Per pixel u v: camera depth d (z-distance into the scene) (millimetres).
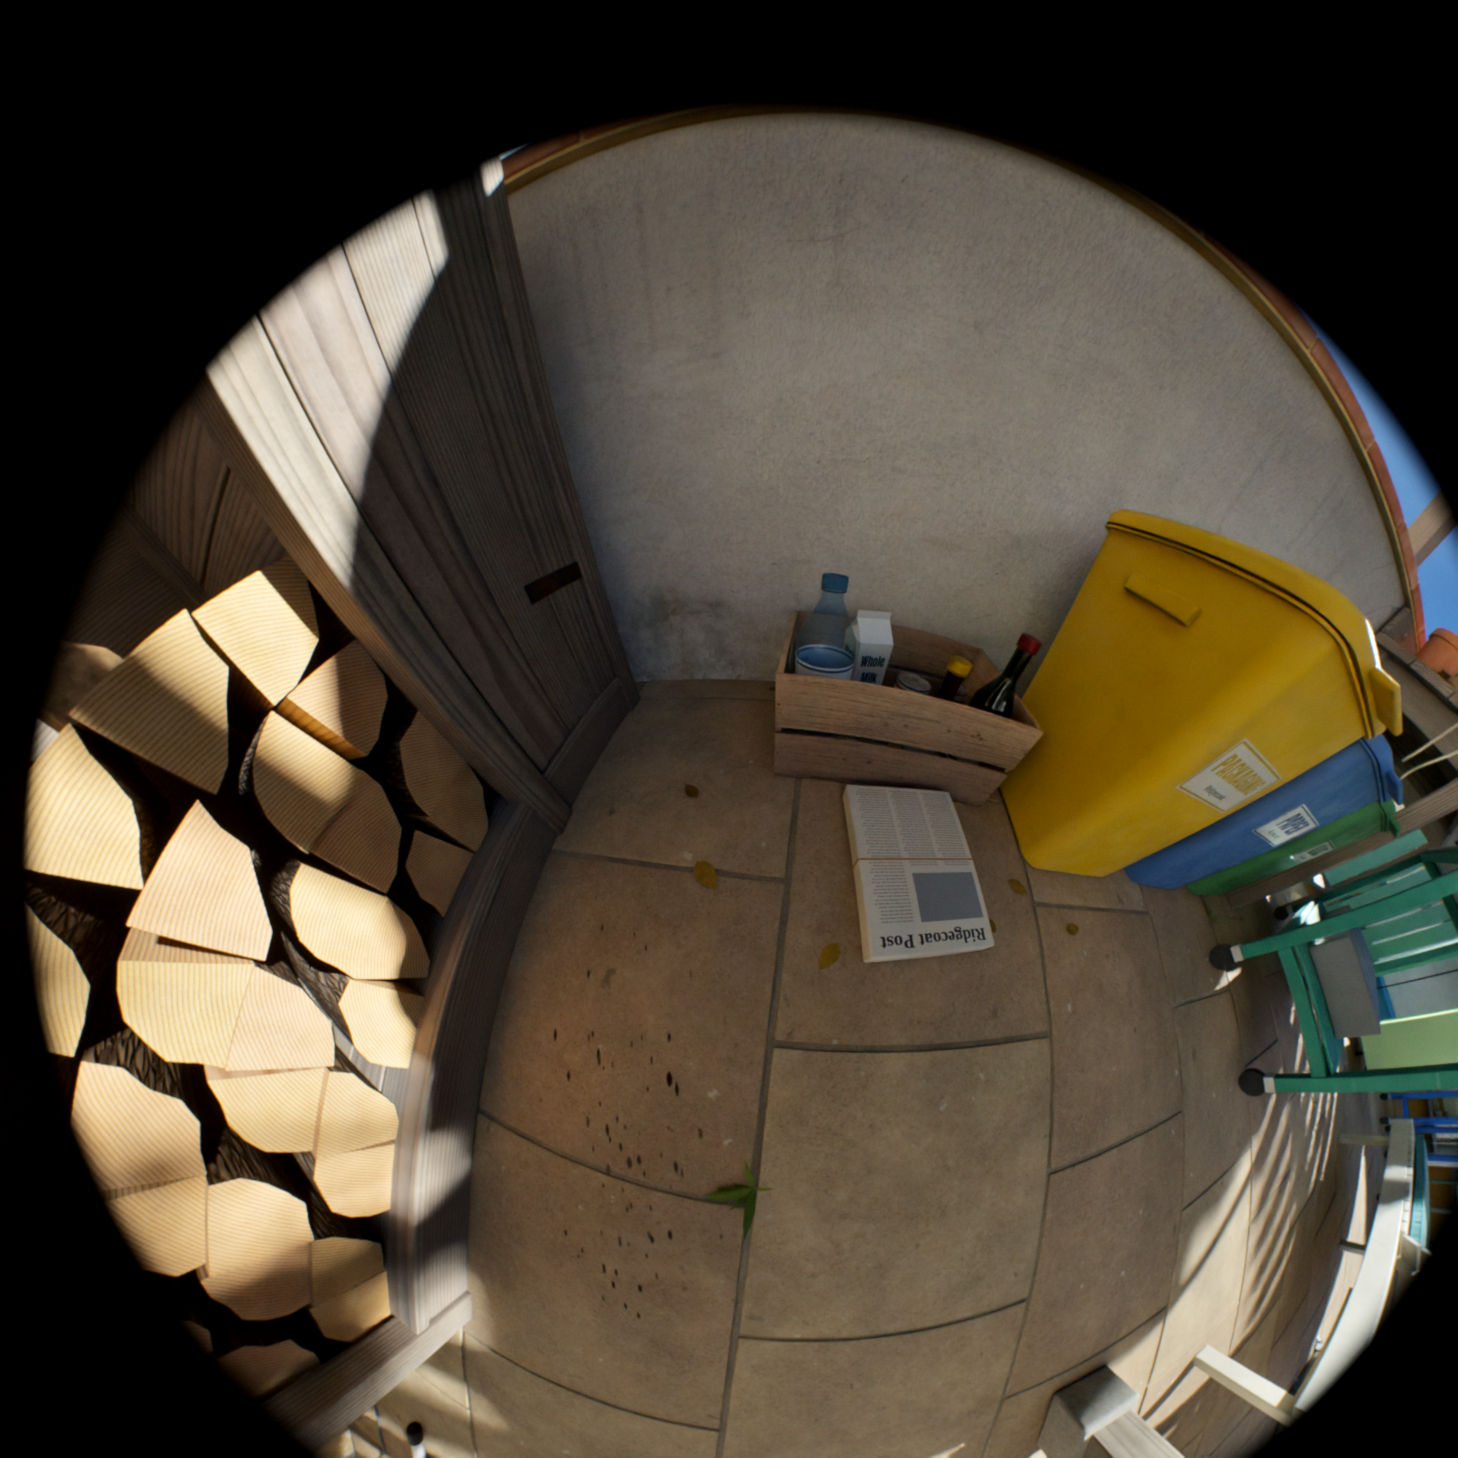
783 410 179
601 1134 253
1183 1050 260
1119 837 308
